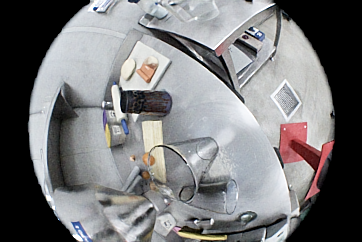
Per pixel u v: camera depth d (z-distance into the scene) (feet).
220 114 0.699
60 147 0.781
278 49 1.433
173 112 0.970
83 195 0.227
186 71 0.838
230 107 0.648
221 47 0.591
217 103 0.705
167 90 0.997
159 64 0.977
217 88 0.690
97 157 1.450
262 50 1.455
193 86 0.812
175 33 0.797
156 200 0.636
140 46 1.267
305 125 1.259
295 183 1.299
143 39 1.312
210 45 0.599
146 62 1.097
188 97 0.853
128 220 0.298
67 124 1.134
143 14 0.873
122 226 0.231
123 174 1.616
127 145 1.776
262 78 2.276
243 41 1.609
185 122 0.894
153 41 1.121
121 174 1.586
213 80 0.700
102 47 1.014
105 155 1.618
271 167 0.461
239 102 0.603
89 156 1.315
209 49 0.648
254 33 1.255
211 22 0.528
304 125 1.297
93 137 1.608
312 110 0.925
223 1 0.325
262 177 0.501
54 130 0.589
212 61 2.397
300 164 1.324
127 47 1.378
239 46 1.858
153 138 1.167
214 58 2.411
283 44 1.123
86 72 1.155
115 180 1.450
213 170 0.758
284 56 1.363
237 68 2.001
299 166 1.346
